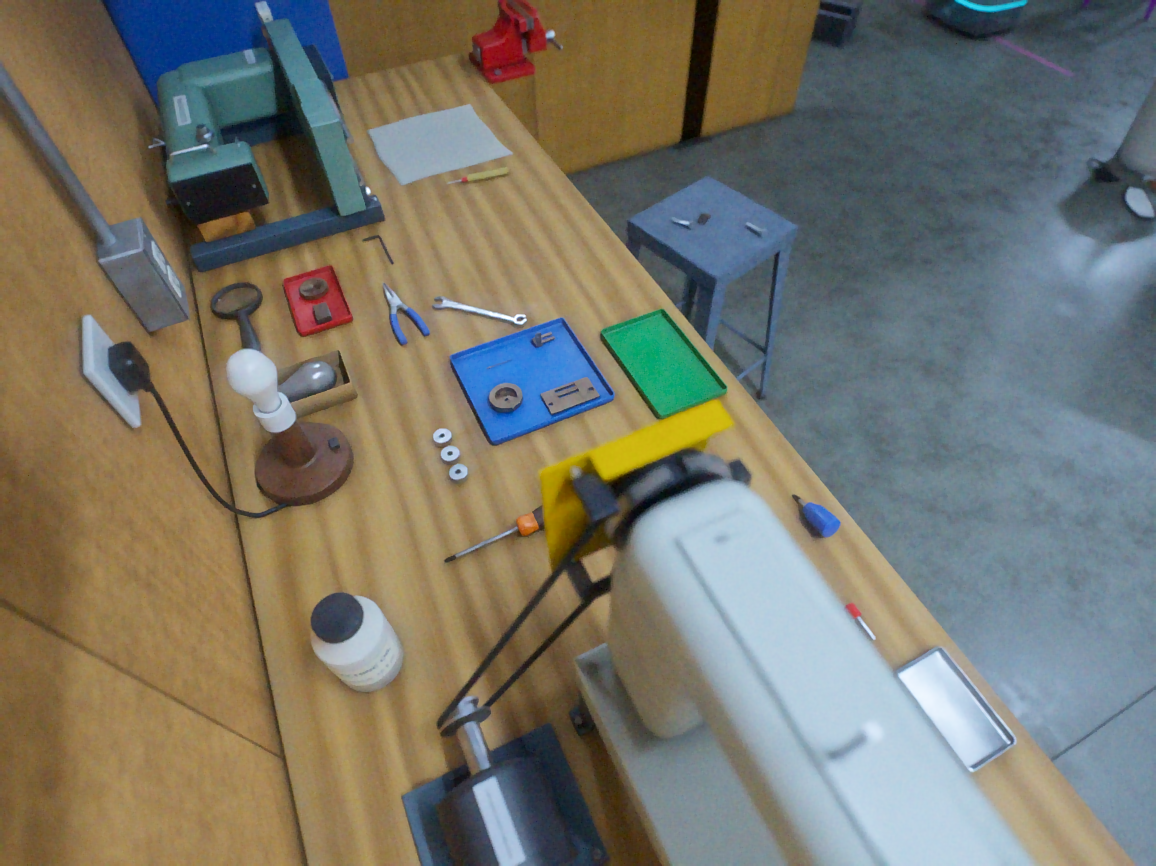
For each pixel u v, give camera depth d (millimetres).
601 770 700
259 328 1107
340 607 665
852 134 3158
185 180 1094
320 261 1211
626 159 3038
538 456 944
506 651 777
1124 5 4107
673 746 556
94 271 720
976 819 311
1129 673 1627
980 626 1706
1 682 344
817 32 3721
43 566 422
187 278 1171
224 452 973
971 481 1973
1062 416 2118
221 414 996
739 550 392
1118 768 1498
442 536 869
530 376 1033
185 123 1186
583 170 2986
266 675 772
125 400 639
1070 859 644
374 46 2239
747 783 360
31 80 743
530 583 828
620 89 2771
